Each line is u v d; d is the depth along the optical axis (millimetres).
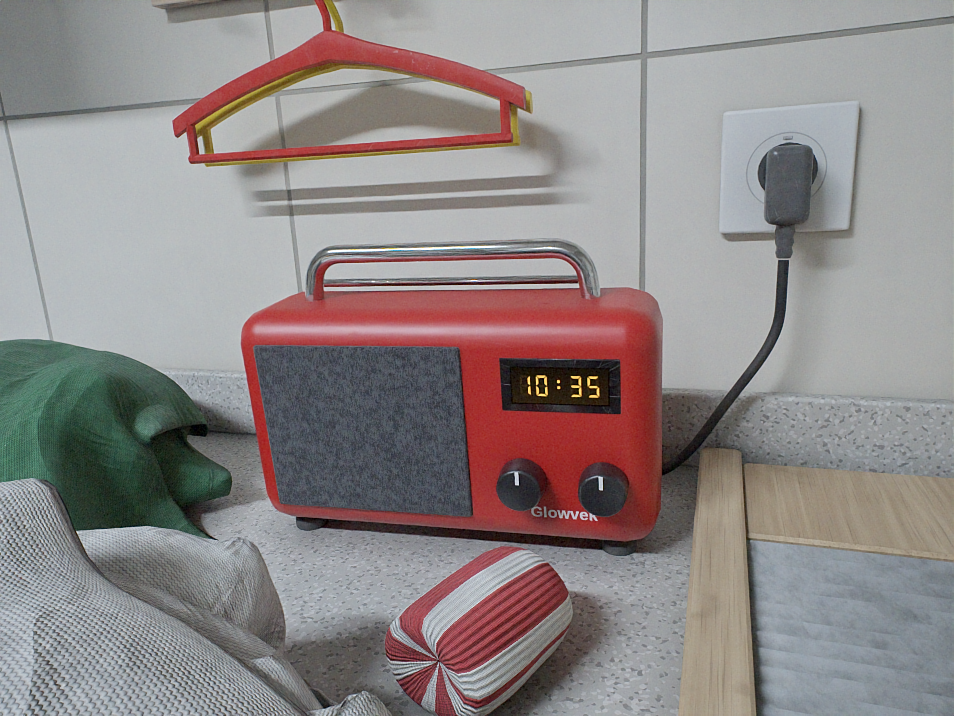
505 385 408
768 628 346
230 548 300
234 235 662
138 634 191
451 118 572
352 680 344
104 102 670
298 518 497
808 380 536
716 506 441
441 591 319
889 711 289
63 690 163
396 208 605
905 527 418
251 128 629
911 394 517
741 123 500
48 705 158
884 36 470
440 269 606
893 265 500
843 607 358
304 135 615
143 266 703
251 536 491
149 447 493
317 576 436
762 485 480
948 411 496
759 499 460
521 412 412
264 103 620
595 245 561
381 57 518
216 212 662
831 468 529
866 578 378
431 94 572
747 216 513
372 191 608
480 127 566
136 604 212
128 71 654
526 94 511
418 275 614
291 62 541
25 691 160
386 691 336
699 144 520
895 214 492
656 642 359
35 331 769
